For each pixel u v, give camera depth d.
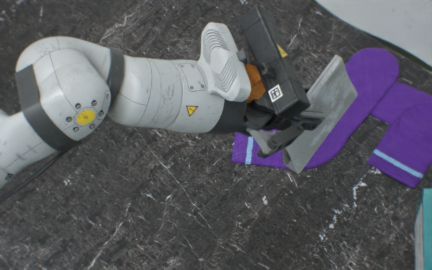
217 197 1.649
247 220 1.631
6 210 1.632
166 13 1.813
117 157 1.679
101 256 1.599
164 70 1.285
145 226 1.624
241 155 1.682
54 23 1.799
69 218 1.628
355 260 1.603
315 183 1.664
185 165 1.675
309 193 1.655
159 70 1.281
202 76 1.308
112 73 1.259
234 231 1.622
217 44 1.299
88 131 1.229
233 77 1.279
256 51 1.335
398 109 1.728
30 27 1.794
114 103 1.278
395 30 1.768
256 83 1.334
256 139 1.362
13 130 1.204
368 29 1.796
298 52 1.780
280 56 1.317
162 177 1.664
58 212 1.632
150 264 1.594
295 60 1.772
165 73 1.283
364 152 1.691
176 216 1.632
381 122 1.718
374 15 1.767
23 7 1.813
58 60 1.217
